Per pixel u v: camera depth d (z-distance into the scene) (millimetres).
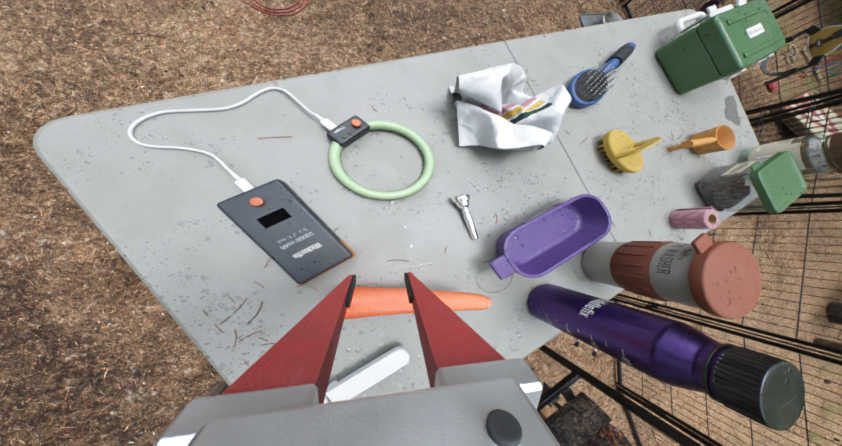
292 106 282
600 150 423
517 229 309
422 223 319
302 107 285
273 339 261
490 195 352
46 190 740
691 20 482
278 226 249
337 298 116
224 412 54
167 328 802
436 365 73
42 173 740
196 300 244
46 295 725
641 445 1345
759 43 433
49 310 725
